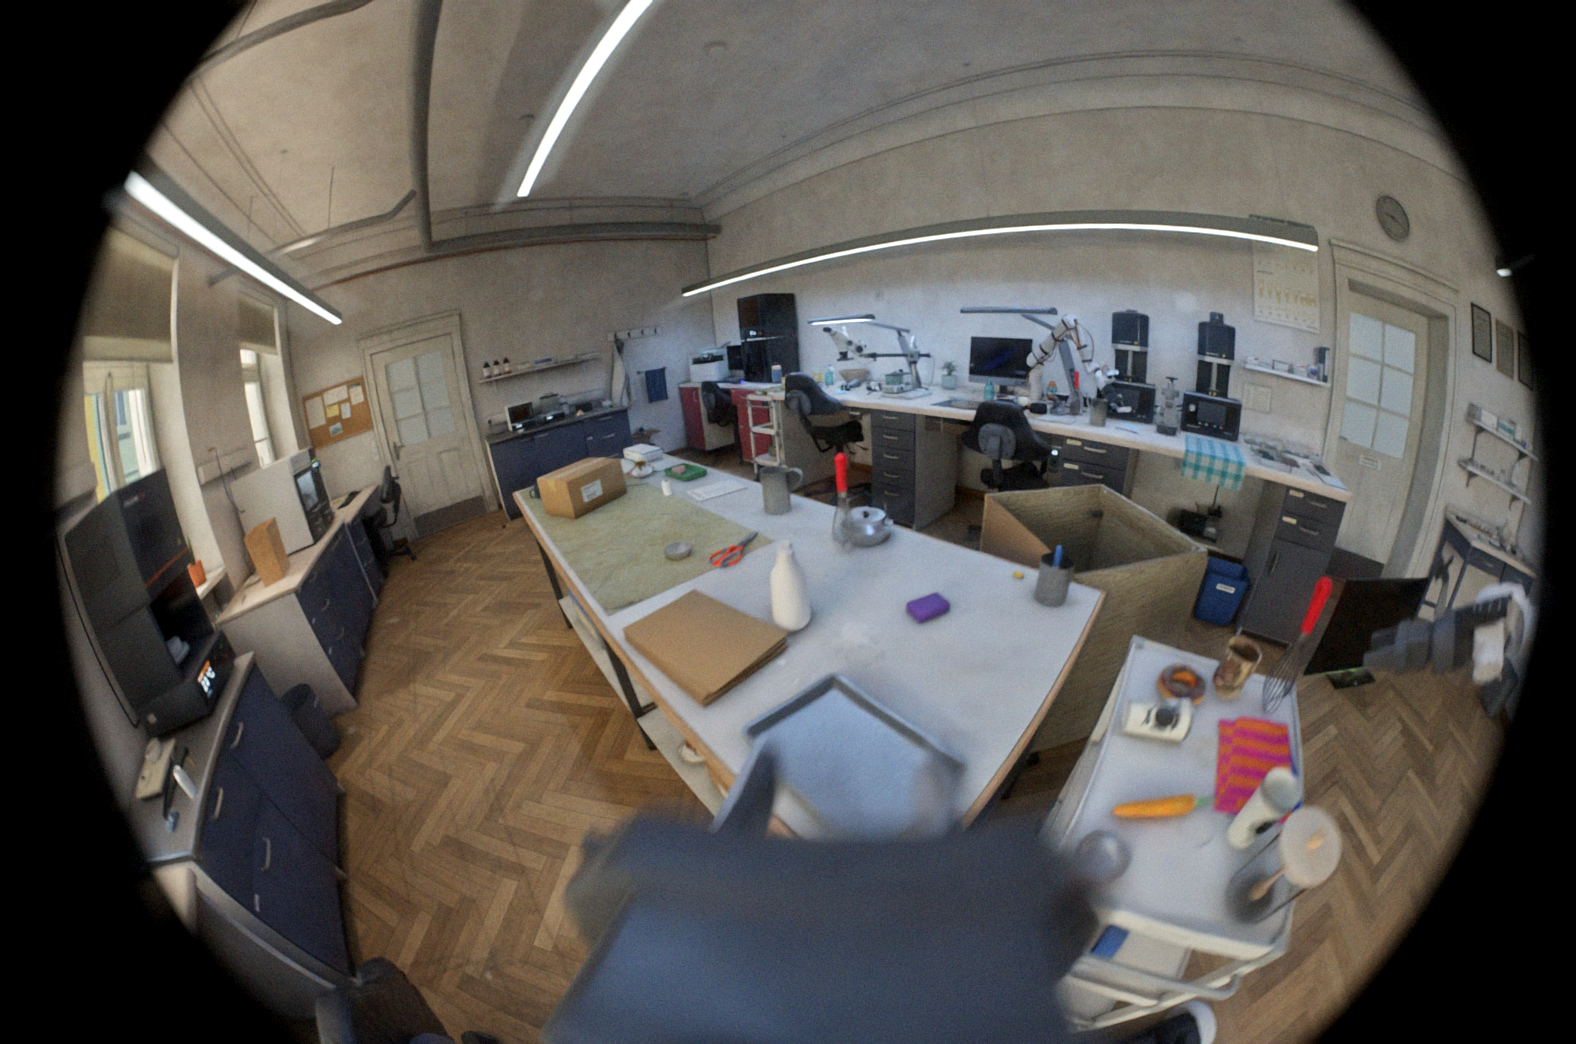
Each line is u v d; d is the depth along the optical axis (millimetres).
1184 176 1619
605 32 909
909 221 3301
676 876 62
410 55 626
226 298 1008
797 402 3205
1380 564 1277
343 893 568
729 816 96
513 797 1256
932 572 1087
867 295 3908
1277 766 338
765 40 1636
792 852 71
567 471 1681
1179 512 2436
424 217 2182
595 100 1971
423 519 3816
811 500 1613
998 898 53
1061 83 1771
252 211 903
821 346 4551
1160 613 1034
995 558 1116
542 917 825
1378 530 1287
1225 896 223
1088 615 837
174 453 664
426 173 1634
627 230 4339
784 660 831
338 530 2073
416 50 614
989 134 2472
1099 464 2038
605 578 1167
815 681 771
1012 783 1166
